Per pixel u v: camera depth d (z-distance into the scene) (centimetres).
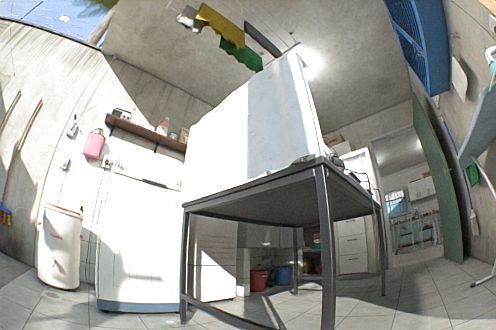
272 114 76.3
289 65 76.1
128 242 95.1
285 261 261.5
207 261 146.0
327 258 45.1
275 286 214.3
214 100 278.9
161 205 119.2
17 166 80.6
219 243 159.9
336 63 205.3
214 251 153.8
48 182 106.2
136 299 84.1
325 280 43.0
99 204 141.3
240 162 79.4
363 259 191.6
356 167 166.2
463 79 53.0
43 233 70.5
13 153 77.6
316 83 241.4
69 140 130.2
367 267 183.7
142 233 103.5
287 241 233.3
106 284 75.2
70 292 70.9
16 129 81.3
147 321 76.1
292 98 67.7
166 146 213.3
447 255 125.5
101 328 48.7
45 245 67.9
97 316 58.7
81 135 141.1
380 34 150.7
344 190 70.9
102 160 154.1
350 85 236.5
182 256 101.2
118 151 169.2
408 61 120.9
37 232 85.3
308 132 58.4
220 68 223.4
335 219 160.7
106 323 55.8
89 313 57.5
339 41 174.5
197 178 103.8
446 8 32.9
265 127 75.0
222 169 91.9
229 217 135.5
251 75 234.9
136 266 93.1
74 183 127.1
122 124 169.1
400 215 508.7
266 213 127.2
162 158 205.9
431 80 89.4
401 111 245.6
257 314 111.6
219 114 111.4
